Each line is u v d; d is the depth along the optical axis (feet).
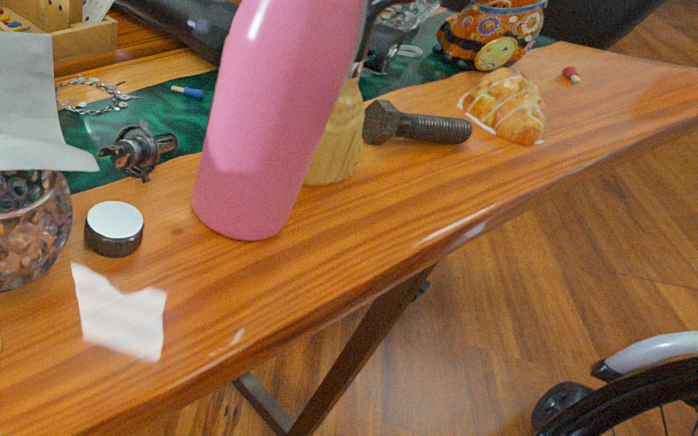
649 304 4.054
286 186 1.059
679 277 4.256
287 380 3.677
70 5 1.787
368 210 1.257
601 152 1.417
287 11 0.830
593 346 3.775
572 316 3.980
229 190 1.101
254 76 0.920
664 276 4.266
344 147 1.240
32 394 0.930
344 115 1.204
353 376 2.656
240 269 1.128
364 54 1.132
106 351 0.990
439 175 1.357
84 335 1.018
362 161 1.407
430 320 3.997
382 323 2.327
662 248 4.504
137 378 0.946
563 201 5.014
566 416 2.708
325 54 0.848
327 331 3.967
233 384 3.649
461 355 3.750
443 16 2.207
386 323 2.309
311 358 3.799
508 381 3.578
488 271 4.355
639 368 2.892
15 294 1.096
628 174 5.303
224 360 0.974
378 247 1.163
